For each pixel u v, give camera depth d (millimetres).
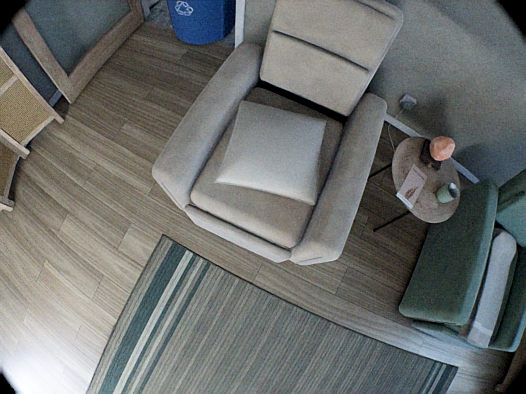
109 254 1441
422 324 1274
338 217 985
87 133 1623
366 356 1399
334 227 974
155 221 1517
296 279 1501
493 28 743
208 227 1286
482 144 1430
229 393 1289
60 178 1525
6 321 1201
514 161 1318
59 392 1132
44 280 1340
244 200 1115
